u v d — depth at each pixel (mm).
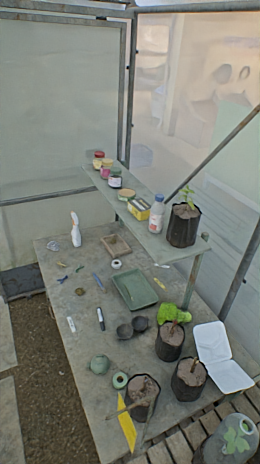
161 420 1018
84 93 1658
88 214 2199
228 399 1398
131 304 1435
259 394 1115
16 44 1380
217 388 1124
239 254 1301
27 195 1870
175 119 1501
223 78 1147
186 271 1764
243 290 1333
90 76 1618
